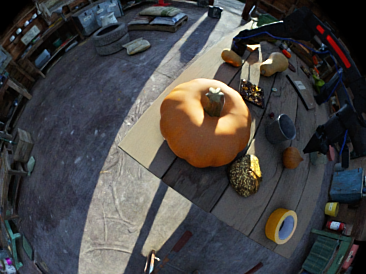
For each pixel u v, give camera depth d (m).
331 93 0.239
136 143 0.344
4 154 0.765
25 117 1.324
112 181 1.101
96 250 0.979
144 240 1.006
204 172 0.327
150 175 1.104
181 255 0.973
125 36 1.270
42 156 1.166
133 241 1.004
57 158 1.153
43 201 1.065
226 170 0.326
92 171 1.119
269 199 0.308
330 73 0.923
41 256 0.895
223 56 0.363
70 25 1.230
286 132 0.298
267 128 0.330
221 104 0.192
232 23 1.605
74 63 1.444
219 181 0.322
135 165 1.121
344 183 0.629
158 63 1.322
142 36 1.469
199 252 0.974
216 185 0.320
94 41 1.112
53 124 1.236
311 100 0.353
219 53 0.404
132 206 1.061
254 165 0.294
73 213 1.047
